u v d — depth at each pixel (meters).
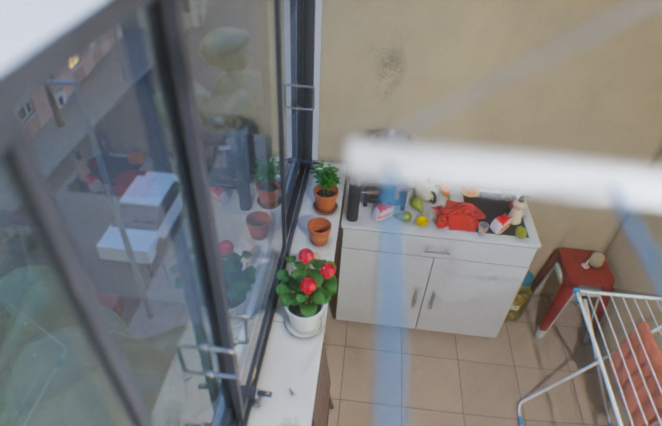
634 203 0.298
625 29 2.013
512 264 2.417
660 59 2.075
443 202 2.550
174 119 0.808
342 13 2.121
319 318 1.750
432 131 2.459
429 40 2.157
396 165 0.298
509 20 2.059
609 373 2.643
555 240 2.848
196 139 0.808
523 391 2.627
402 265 2.507
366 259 2.508
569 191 0.297
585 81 2.194
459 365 2.741
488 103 2.325
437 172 0.299
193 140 0.810
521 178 0.295
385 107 2.398
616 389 2.546
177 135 0.829
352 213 2.359
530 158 0.293
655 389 1.759
